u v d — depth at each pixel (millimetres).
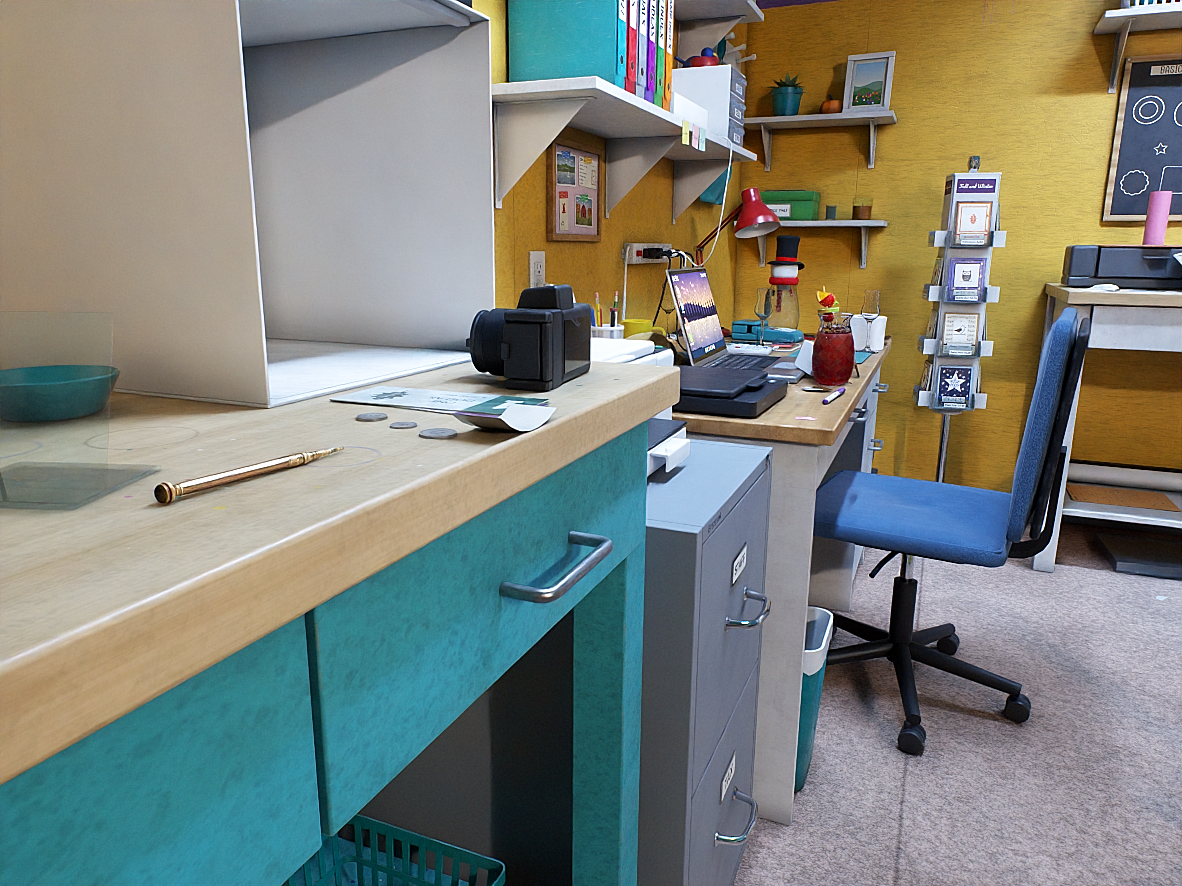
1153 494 2840
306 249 980
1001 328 3135
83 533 345
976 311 2838
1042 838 1466
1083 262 2633
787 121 3101
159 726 305
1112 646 2179
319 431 535
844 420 1437
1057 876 1378
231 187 579
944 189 3114
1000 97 2983
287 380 714
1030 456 1535
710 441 1345
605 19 1482
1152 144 2829
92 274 651
